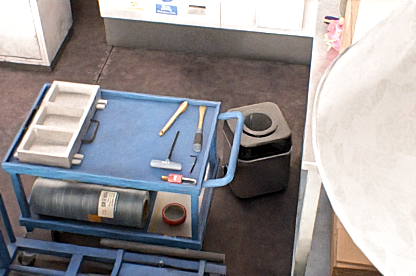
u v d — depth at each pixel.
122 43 3.648
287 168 2.796
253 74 3.485
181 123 2.469
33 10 3.207
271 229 2.746
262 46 3.507
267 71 3.503
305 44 3.454
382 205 0.511
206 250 2.669
